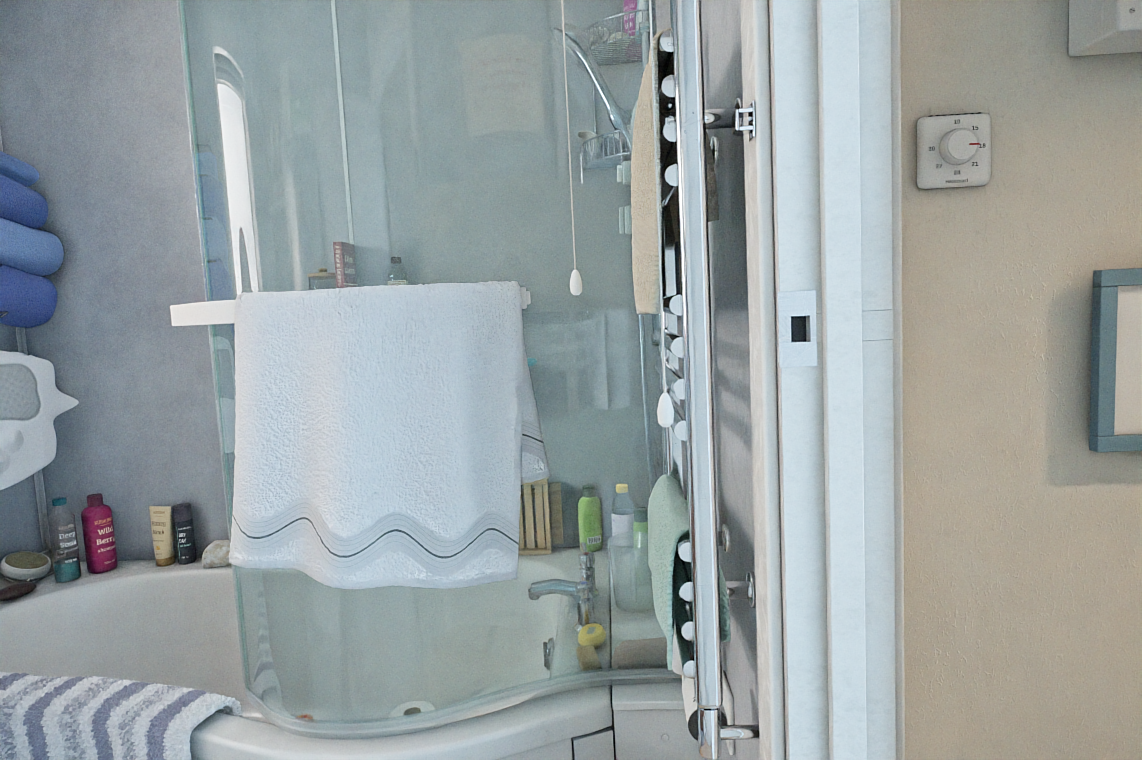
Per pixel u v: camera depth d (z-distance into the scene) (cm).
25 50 200.8
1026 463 90.4
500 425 115.4
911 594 92.8
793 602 67.1
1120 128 86.0
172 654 200.2
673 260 101.0
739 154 79.9
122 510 212.7
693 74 70.6
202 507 211.3
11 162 188.2
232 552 110.3
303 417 106.5
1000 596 92.3
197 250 203.9
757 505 71.5
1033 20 85.3
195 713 123.6
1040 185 87.1
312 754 114.2
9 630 178.9
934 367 89.9
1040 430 90.0
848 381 63.7
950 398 90.1
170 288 205.4
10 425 187.7
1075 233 87.5
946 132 85.5
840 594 65.6
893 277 65.0
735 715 101.0
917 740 94.7
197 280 204.7
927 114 87.0
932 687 93.9
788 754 68.9
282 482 107.9
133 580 198.9
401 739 116.8
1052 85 85.9
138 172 202.6
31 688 135.8
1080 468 90.2
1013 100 86.3
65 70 200.8
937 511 91.6
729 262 89.4
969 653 93.2
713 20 93.2
